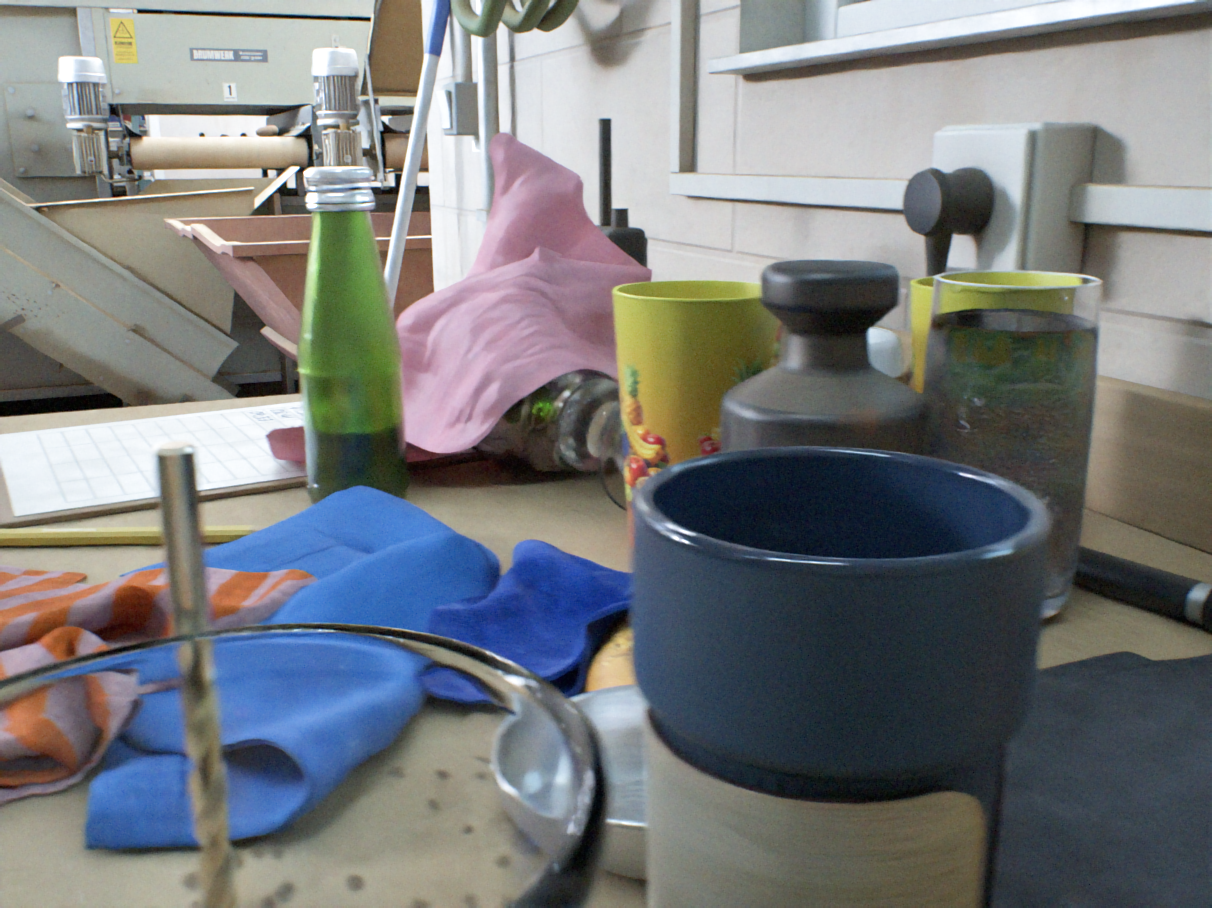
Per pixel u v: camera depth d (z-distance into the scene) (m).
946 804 0.205
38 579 0.517
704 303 0.499
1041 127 0.598
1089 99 0.614
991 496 0.236
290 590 0.450
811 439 0.411
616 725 0.357
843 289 0.409
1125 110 0.593
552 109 1.378
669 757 0.222
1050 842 0.313
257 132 4.600
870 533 0.262
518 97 1.490
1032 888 0.294
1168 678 0.409
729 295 0.570
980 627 0.195
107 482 0.666
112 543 0.570
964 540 0.246
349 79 3.979
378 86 4.119
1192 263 0.565
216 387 4.313
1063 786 0.341
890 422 0.412
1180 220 0.550
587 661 0.393
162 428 0.797
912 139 0.756
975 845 0.213
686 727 0.210
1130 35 0.586
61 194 4.562
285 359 4.642
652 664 0.217
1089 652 0.442
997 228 0.626
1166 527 0.569
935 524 0.252
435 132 1.903
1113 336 0.616
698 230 1.055
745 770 0.210
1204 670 0.420
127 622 0.434
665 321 0.505
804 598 0.191
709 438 0.519
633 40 1.144
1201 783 0.342
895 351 0.509
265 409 0.855
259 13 4.630
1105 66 0.602
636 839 0.287
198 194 4.151
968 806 0.209
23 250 3.978
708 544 0.199
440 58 1.827
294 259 2.970
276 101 4.719
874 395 0.419
